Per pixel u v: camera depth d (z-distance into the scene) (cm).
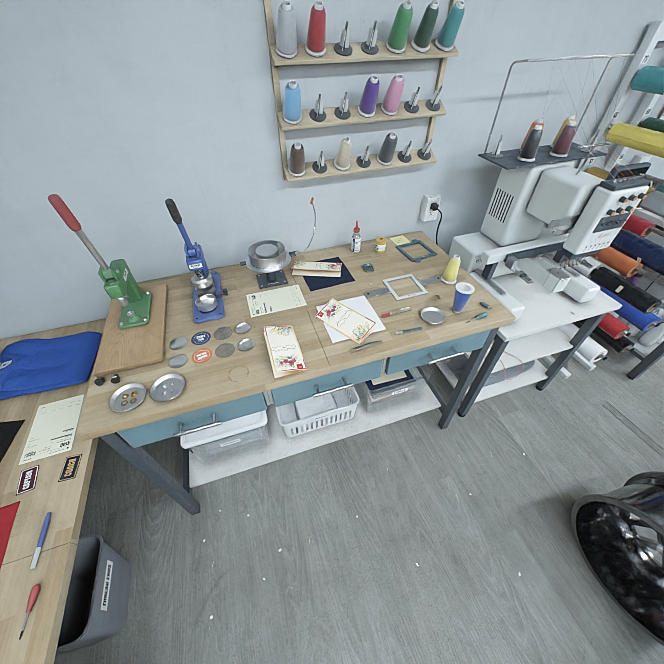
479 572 135.3
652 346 198.4
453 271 126.7
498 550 140.8
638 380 204.4
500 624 123.8
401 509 152.7
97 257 96.1
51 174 101.8
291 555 140.1
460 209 164.1
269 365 101.3
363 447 174.5
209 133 107.8
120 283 103.2
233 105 104.7
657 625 116.4
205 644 120.6
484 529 146.5
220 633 122.7
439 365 196.7
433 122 127.4
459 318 116.0
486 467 166.4
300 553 140.6
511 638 121.1
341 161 119.9
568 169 122.1
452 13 98.6
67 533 81.9
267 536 145.2
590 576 134.1
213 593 131.1
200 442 135.2
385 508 153.0
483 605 127.8
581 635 121.5
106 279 102.3
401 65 112.2
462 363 197.2
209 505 154.6
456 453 171.7
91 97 92.7
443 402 178.1
